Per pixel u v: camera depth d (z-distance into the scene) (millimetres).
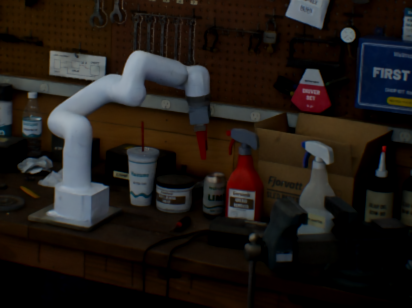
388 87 2862
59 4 3420
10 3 3508
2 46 3549
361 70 2890
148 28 3257
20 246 2771
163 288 2588
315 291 2378
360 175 2744
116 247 2607
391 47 2842
